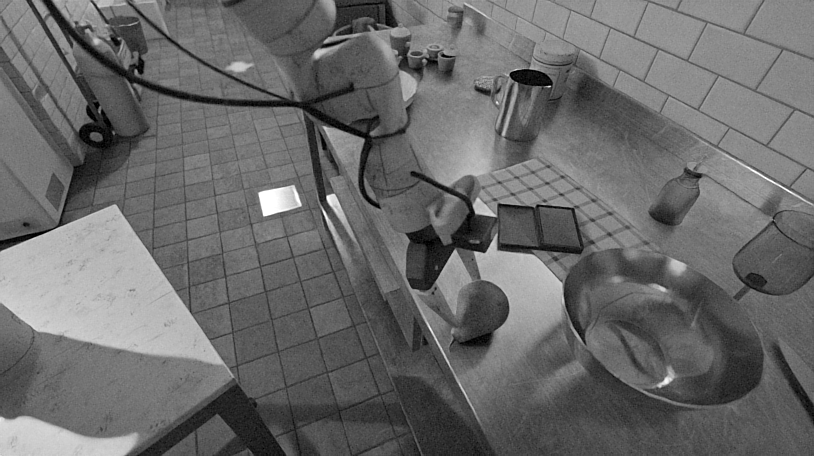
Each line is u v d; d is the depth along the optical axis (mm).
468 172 853
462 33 1456
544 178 839
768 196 756
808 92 674
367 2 1998
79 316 548
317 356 1518
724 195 807
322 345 1552
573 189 813
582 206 776
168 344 519
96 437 439
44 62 2262
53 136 2216
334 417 1360
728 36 759
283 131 2667
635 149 923
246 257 1869
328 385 1439
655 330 575
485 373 534
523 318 595
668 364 541
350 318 1640
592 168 868
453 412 1180
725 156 808
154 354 509
